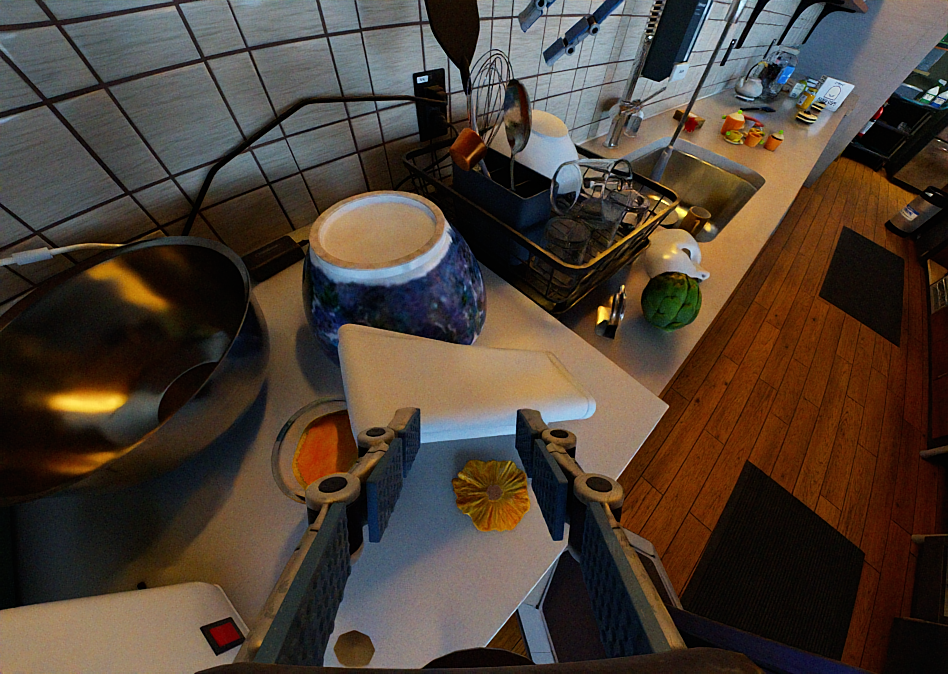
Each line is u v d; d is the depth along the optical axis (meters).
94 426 0.288
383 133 0.520
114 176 0.315
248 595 0.246
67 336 0.286
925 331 1.779
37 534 0.251
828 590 0.973
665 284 0.466
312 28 0.355
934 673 0.711
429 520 0.290
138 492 0.283
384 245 0.316
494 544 0.281
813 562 1.027
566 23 0.613
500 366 0.287
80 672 0.116
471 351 0.281
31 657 0.107
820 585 0.983
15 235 0.277
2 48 0.204
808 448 1.289
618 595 0.058
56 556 0.244
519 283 0.514
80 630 0.129
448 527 0.287
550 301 0.465
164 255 0.316
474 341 0.405
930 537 0.980
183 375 0.359
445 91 0.539
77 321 0.292
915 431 1.352
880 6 1.821
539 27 0.578
